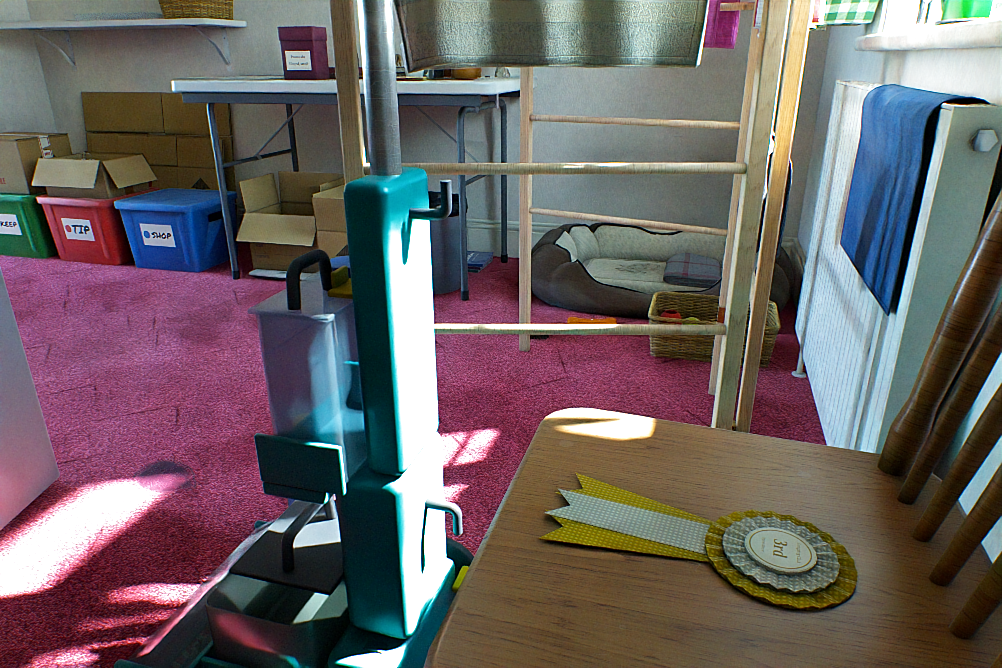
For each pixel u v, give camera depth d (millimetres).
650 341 2012
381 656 851
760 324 1080
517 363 1980
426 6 871
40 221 3001
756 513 581
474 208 2995
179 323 2297
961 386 557
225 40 3036
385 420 754
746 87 1510
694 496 612
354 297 710
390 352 722
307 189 2890
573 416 749
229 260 3011
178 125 3224
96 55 3250
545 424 733
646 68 2601
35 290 2636
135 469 1480
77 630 1064
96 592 1139
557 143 2794
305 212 2924
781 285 2181
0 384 1264
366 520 802
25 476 1330
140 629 1065
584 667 441
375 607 850
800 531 555
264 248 2754
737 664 443
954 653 450
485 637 465
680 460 666
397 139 695
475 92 2178
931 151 856
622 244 2673
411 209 717
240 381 1881
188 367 1969
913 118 887
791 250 2649
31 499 1346
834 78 2202
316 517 1020
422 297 776
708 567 527
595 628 471
